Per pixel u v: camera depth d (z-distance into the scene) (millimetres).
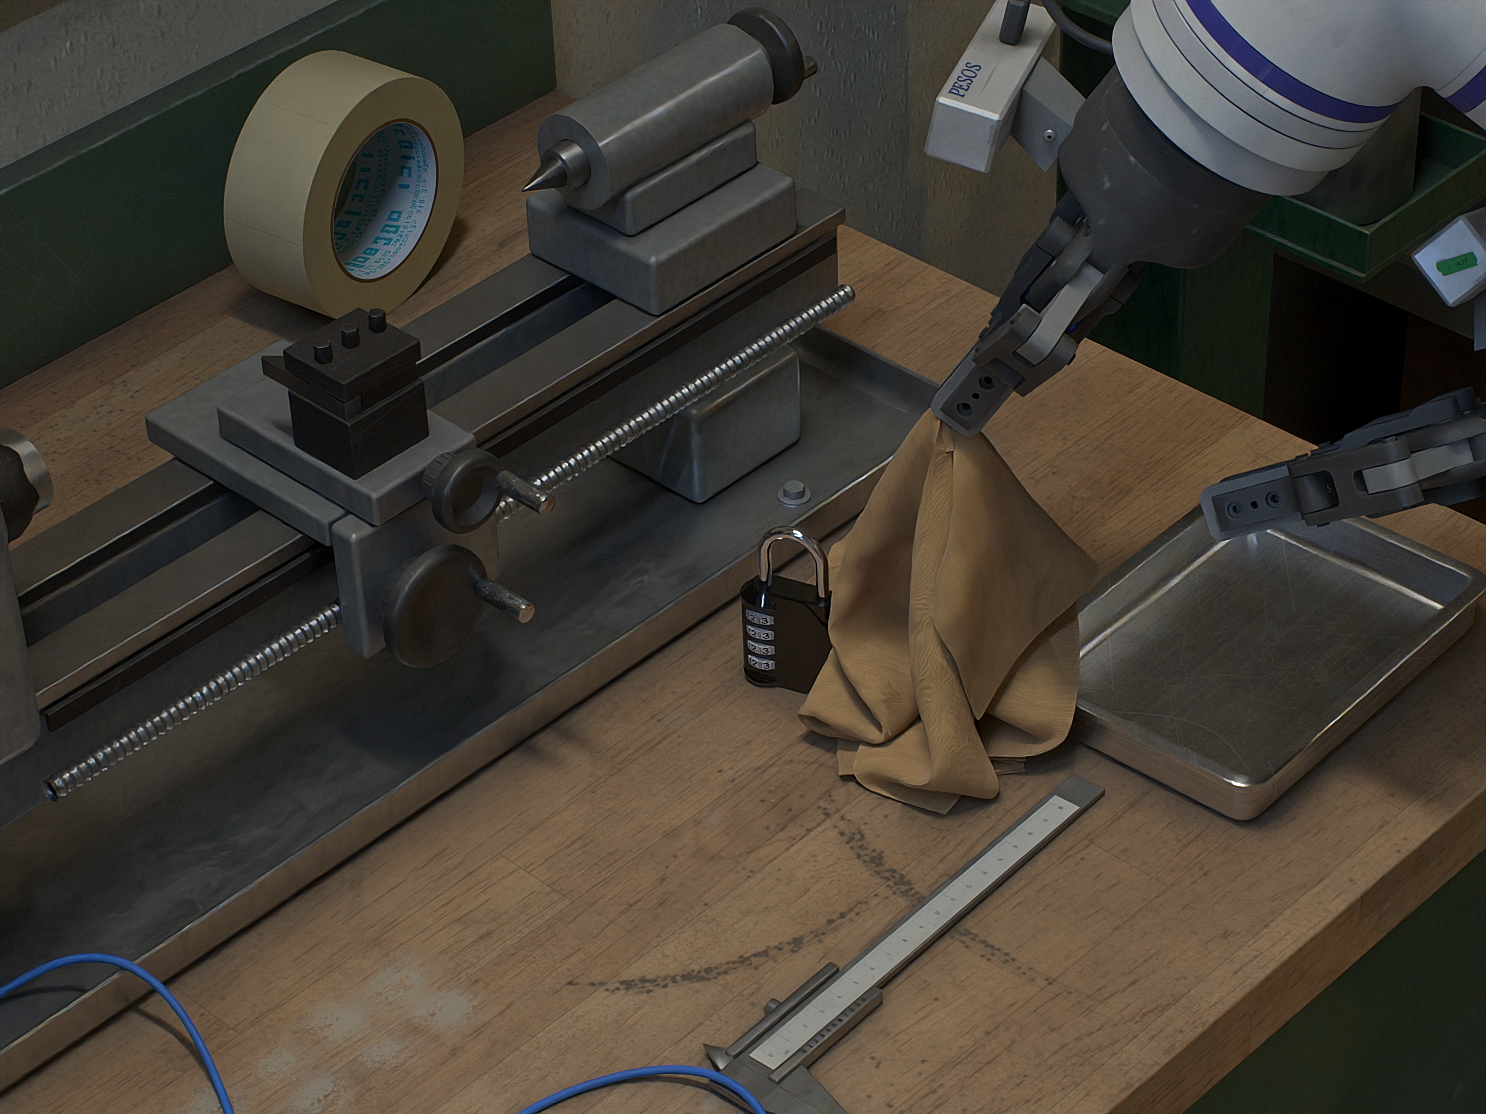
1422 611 1581
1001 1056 1384
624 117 1558
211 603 1448
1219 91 1298
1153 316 2038
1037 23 1396
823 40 2143
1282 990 1431
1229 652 1563
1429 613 1580
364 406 1437
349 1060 1394
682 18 2042
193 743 1537
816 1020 1395
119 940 1444
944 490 1467
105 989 1401
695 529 1643
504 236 1847
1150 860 1468
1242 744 1516
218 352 1774
